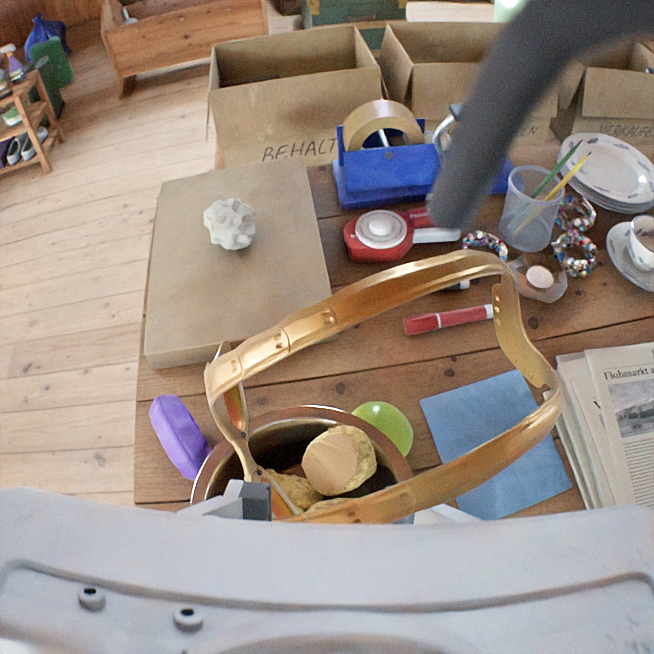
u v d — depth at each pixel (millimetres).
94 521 112
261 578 98
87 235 1927
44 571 88
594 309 647
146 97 2595
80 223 1978
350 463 450
